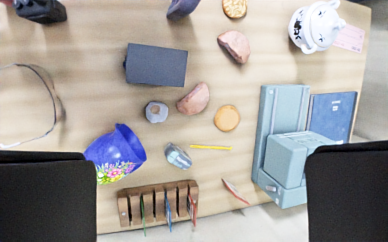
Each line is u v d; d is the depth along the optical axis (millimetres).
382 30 1107
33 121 427
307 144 492
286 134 555
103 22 421
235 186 632
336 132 682
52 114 436
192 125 539
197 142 556
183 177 571
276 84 581
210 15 480
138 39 449
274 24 533
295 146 480
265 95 549
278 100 560
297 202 513
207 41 494
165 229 581
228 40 472
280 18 533
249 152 614
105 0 411
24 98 411
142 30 447
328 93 646
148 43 457
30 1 276
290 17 541
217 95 537
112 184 517
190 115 530
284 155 491
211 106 540
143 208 516
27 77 403
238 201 652
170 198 529
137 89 476
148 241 537
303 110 595
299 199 512
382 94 1150
